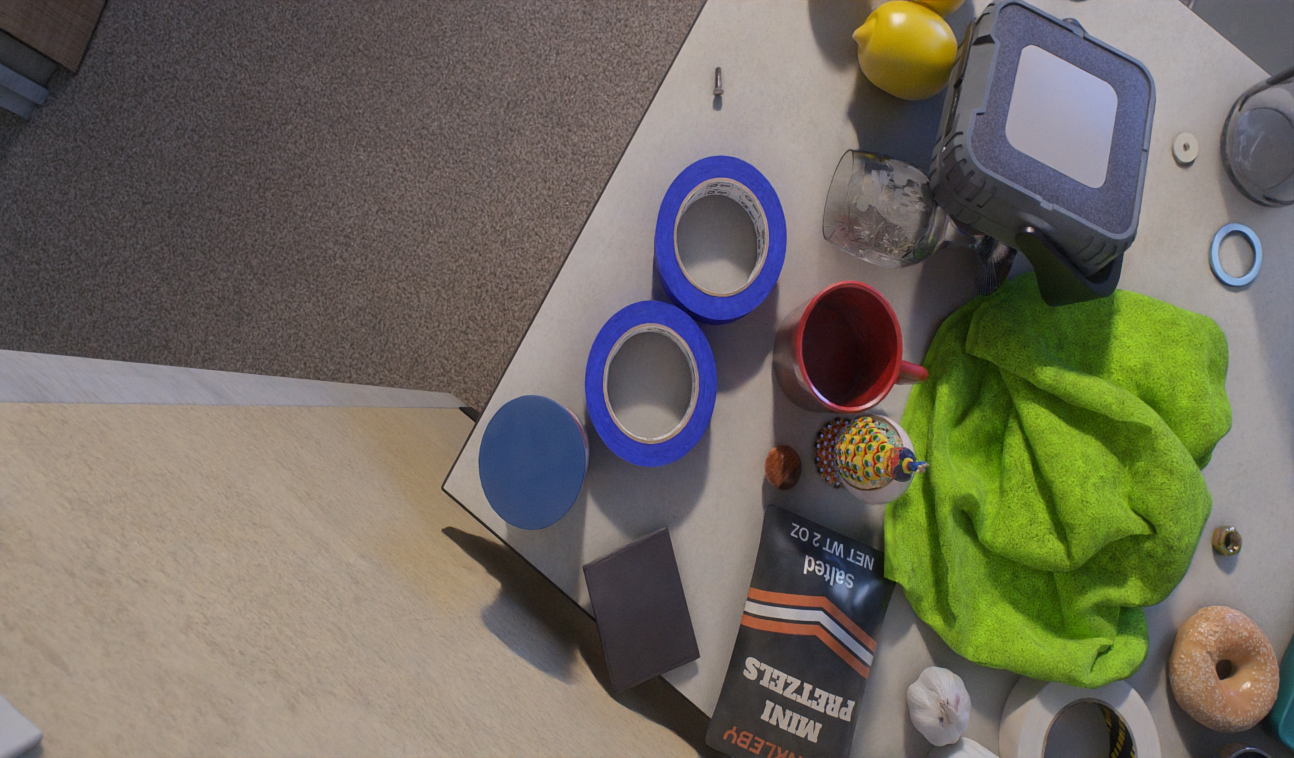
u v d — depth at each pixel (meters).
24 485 0.303
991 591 0.600
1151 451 0.541
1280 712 0.589
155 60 1.379
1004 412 0.597
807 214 0.624
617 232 0.623
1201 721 0.593
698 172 0.589
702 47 0.629
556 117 1.376
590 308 0.621
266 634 0.336
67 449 0.345
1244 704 0.585
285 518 0.447
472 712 0.411
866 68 0.597
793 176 0.625
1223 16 0.910
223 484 0.426
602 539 0.614
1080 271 0.540
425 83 1.378
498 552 0.709
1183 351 0.556
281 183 1.371
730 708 0.584
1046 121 0.530
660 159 0.625
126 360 1.359
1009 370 0.580
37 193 1.370
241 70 1.378
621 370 0.619
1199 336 0.558
